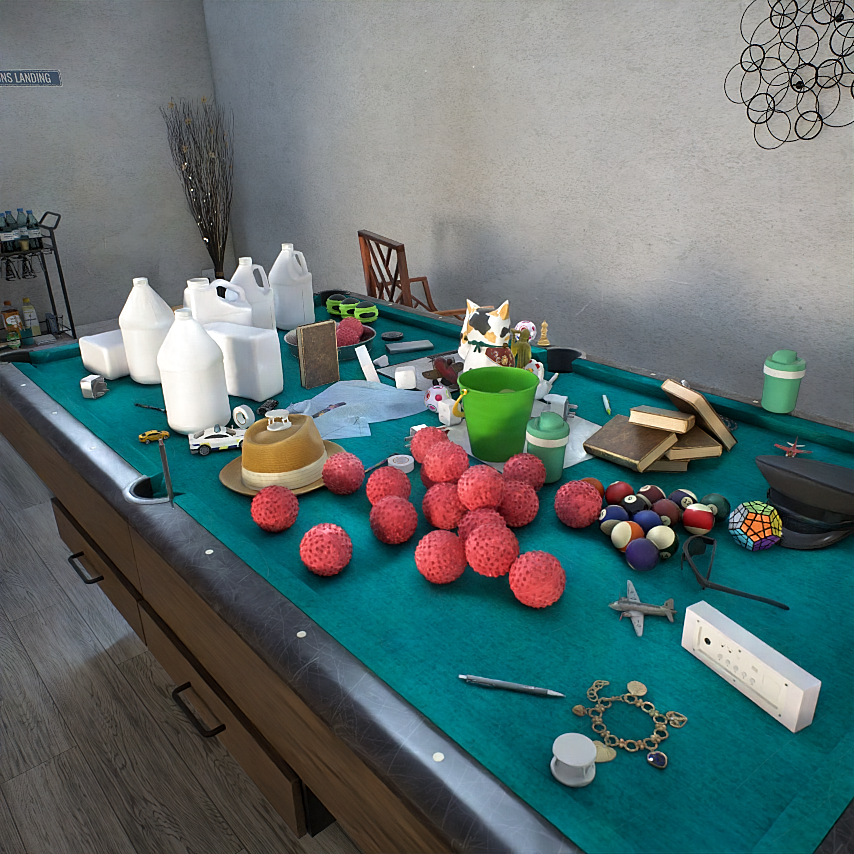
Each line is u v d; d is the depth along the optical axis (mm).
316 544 1204
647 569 1214
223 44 5176
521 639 1086
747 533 1264
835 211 2503
